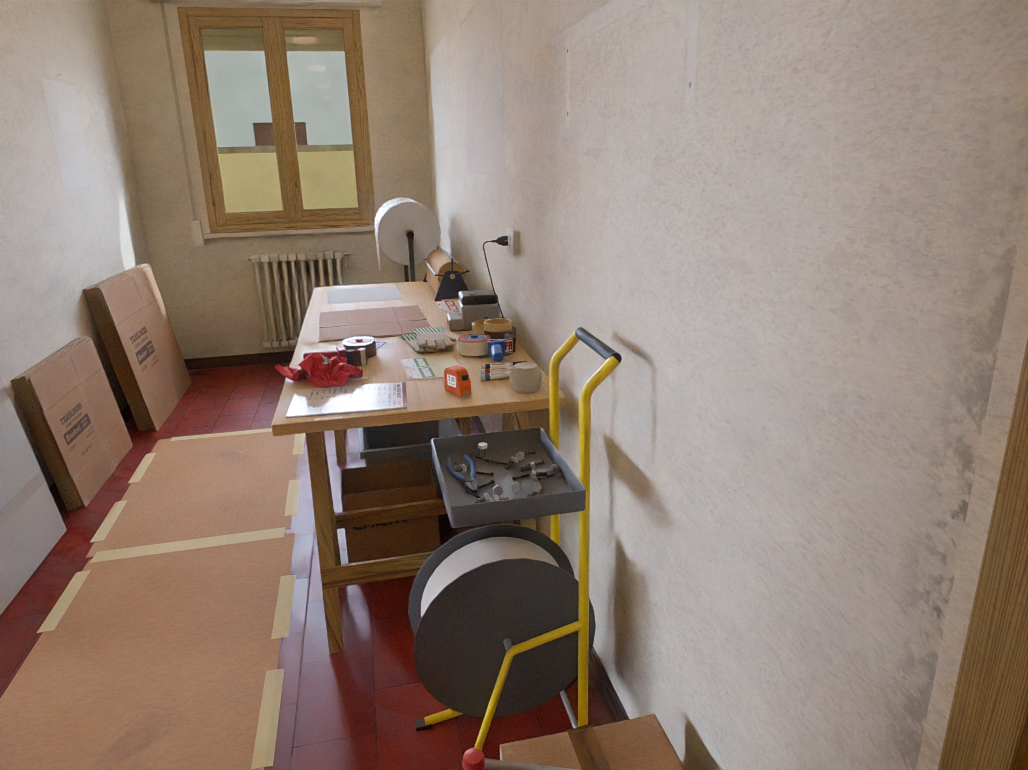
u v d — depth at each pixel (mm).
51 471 2796
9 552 2299
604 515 1689
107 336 3532
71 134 3464
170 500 2930
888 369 715
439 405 1771
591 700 1797
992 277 585
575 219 1706
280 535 2631
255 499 2923
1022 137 547
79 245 3448
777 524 945
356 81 4552
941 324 643
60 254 3219
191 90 4361
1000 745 603
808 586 886
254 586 2315
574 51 1599
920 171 651
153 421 3695
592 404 1704
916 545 698
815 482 853
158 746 1676
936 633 681
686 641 1276
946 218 626
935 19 617
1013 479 569
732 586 1085
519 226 2308
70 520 2784
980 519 619
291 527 2695
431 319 2744
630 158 1333
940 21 612
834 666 847
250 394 4285
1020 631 575
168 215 4536
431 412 1746
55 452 2781
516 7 2087
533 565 1443
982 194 588
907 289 680
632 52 1278
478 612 1446
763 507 976
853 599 801
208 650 2011
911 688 721
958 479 639
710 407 1105
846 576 810
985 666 612
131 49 4223
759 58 888
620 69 1341
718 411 1080
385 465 2604
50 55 3290
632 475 1476
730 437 1050
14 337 2731
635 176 1317
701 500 1165
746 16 908
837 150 760
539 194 2020
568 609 1496
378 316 2778
